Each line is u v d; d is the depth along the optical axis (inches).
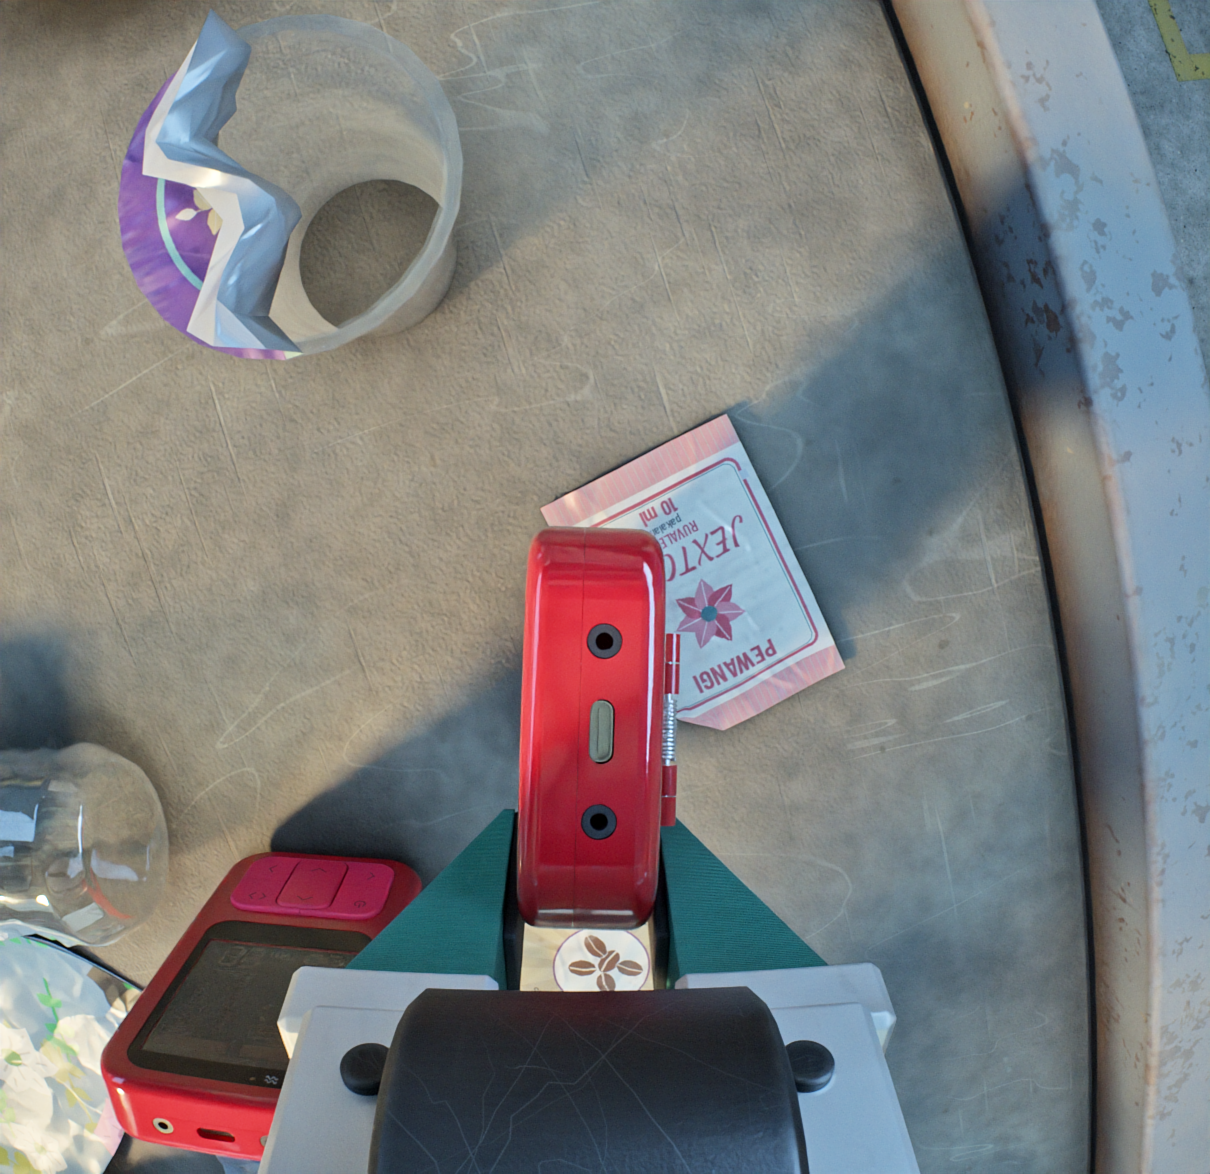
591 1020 2.67
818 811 10.87
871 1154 2.81
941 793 10.87
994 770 10.83
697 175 9.37
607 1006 2.78
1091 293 8.10
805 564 10.26
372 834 10.80
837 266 9.60
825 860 11.01
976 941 11.35
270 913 9.24
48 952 10.92
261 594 10.19
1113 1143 11.75
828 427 9.95
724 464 9.85
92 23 8.72
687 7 8.96
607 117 9.22
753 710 10.45
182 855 10.83
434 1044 2.51
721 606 10.15
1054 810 10.98
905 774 10.80
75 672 10.32
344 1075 3.10
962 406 9.93
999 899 11.23
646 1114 2.27
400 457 9.92
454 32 8.97
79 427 9.74
